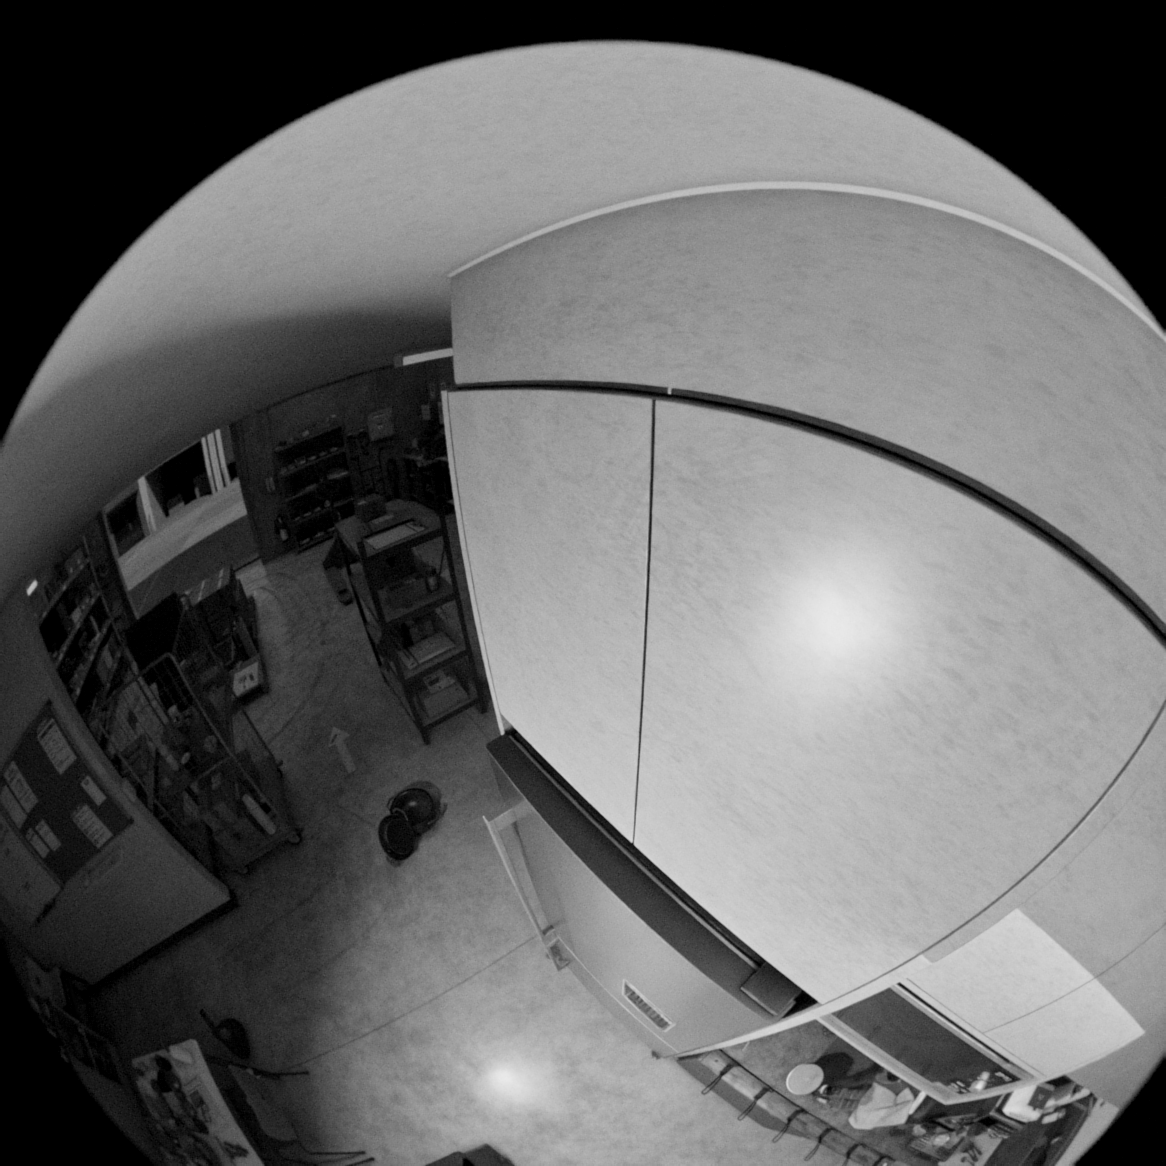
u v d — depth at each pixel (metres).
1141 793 0.146
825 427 0.202
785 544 0.250
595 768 0.615
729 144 0.063
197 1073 0.597
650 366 0.263
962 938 0.240
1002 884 0.202
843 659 0.255
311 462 5.106
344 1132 1.044
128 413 0.198
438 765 2.908
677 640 0.369
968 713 0.197
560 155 0.086
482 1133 1.244
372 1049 1.504
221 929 1.785
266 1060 1.231
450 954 1.986
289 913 2.005
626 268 0.217
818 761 0.307
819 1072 0.839
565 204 0.168
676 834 0.526
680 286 0.203
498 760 0.819
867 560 0.213
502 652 0.685
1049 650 0.142
